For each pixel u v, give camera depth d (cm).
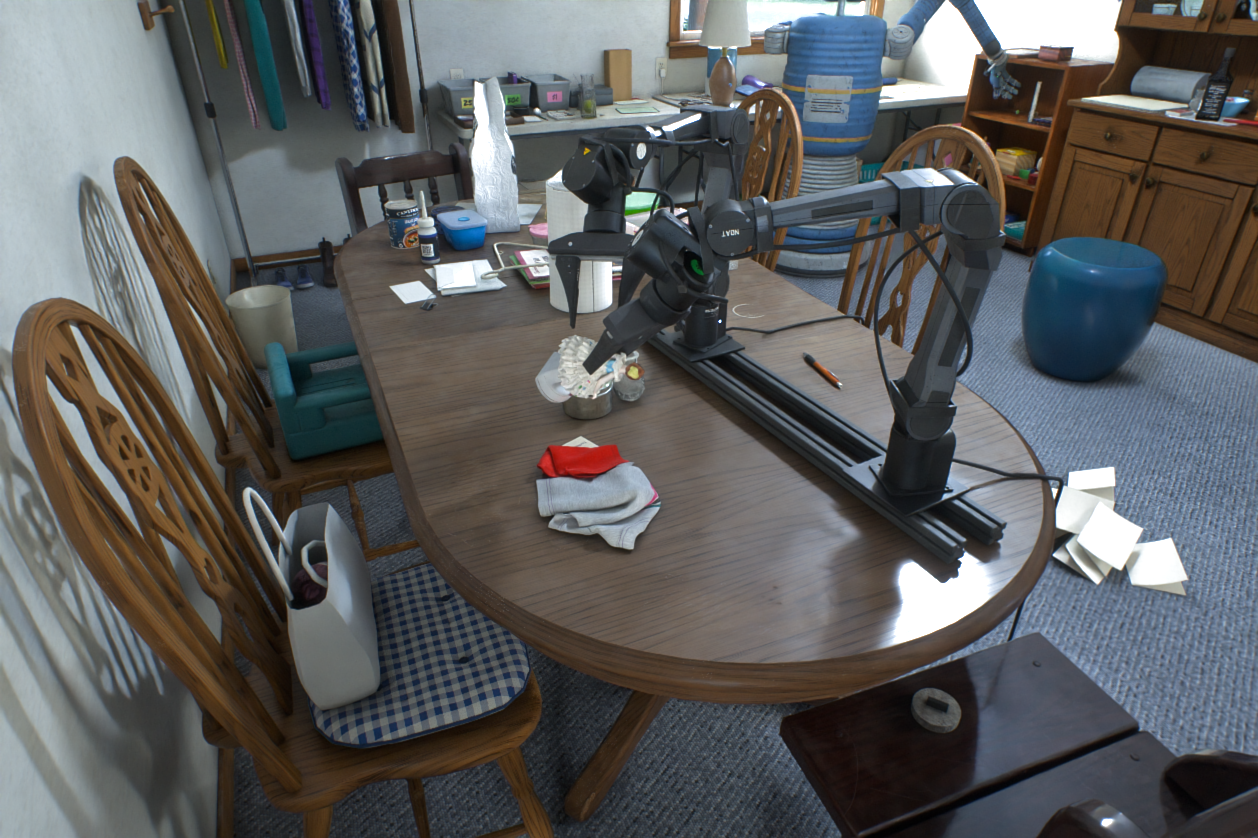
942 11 485.9
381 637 128.4
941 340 100.6
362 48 358.2
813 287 396.2
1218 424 280.2
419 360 157.5
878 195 91.5
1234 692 178.8
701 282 96.2
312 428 177.5
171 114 304.8
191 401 213.2
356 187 276.5
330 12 374.9
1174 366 319.6
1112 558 210.2
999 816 103.0
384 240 223.5
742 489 119.2
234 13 338.2
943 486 112.2
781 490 119.0
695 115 127.5
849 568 103.8
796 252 405.1
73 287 130.4
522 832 133.4
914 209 90.3
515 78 411.7
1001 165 443.1
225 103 380.4
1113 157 358.6
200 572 106.2
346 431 181.5
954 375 102.6
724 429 134.2
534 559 105.5
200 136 382.6
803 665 90.2
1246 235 314.7
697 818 153.1
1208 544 223.5
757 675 89.3
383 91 358.0
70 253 132.9
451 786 159.1
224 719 95.8
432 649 126.1
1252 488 246.7
